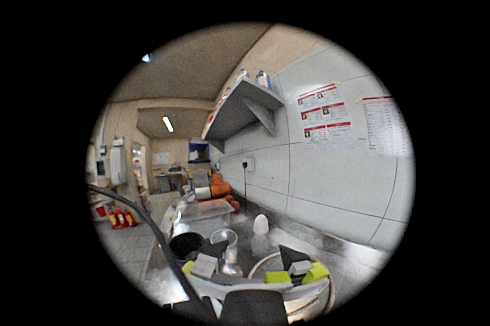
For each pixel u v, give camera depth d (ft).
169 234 0.793
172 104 3.216
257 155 1.741
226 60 1.593
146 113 3.115
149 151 7.745
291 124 1.050
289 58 0.561
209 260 0.198
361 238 0.354
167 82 1.733
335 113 0.542
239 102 1.017
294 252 0.276
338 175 0.675
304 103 0.794
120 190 1.902
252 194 2.023
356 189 0.507
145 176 6.989
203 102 4.479
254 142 1.767
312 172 0.935
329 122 0.637
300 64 0.513
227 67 2.035
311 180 0.954
